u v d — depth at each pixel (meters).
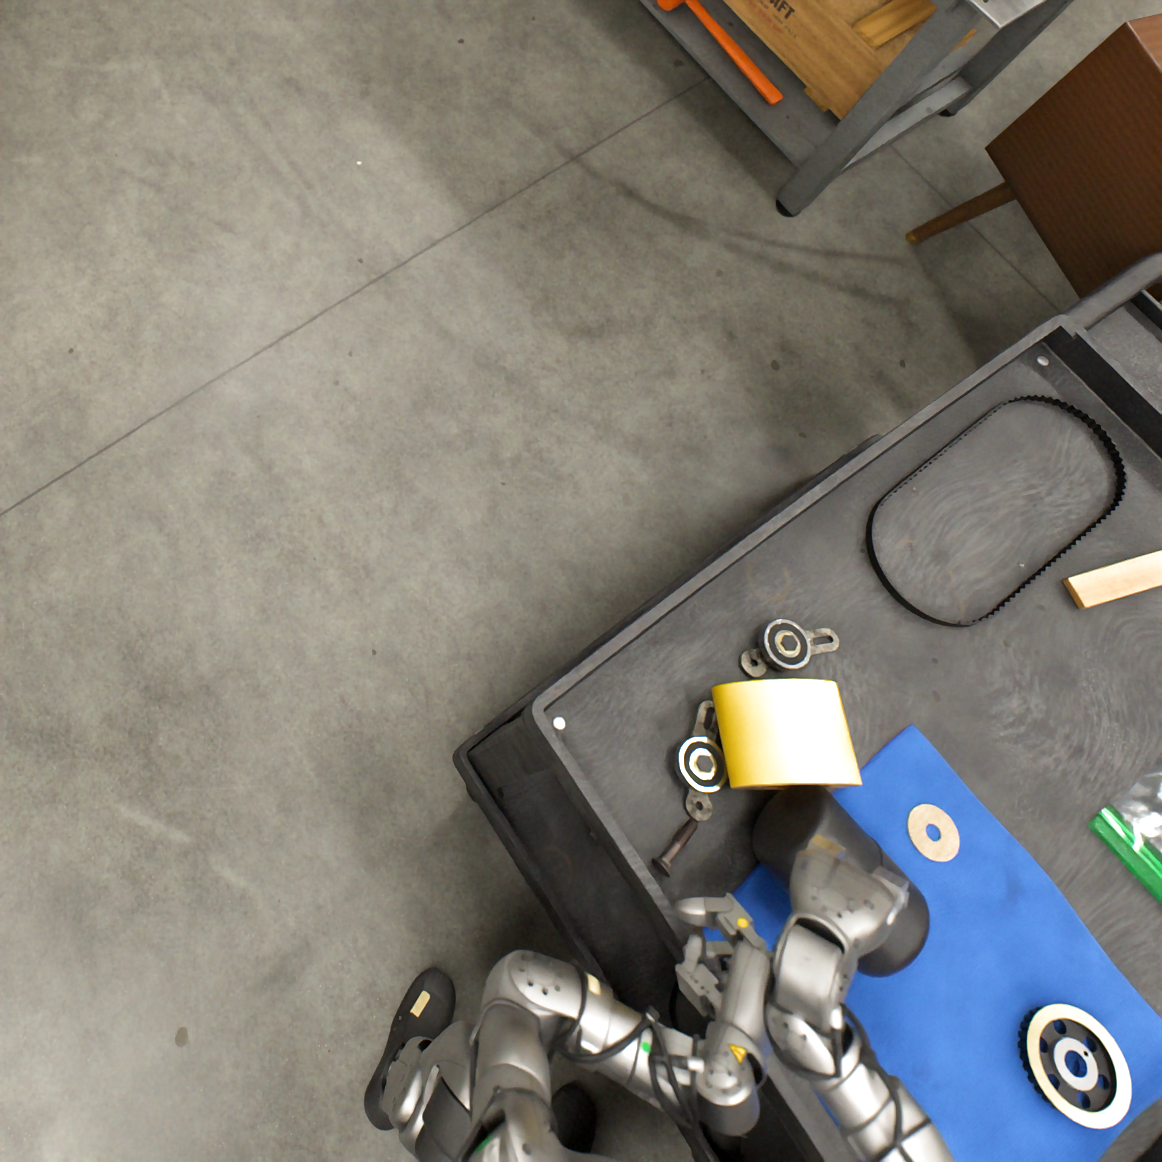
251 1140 2.166
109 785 2.367
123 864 2.316
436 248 2.862
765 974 1.452
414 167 2.951
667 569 2.578
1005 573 1.845
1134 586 1.832
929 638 1.801
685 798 1.694
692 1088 1.387
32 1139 2.156
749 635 1.788
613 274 2.854
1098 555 1.864
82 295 2.775
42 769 2.374
